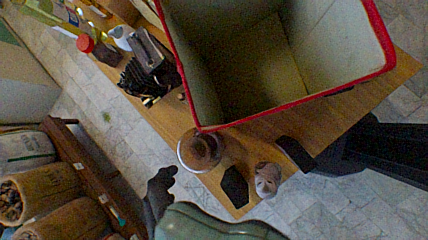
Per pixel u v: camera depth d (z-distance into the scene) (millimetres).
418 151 528
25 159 1171
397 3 1024
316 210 1167
